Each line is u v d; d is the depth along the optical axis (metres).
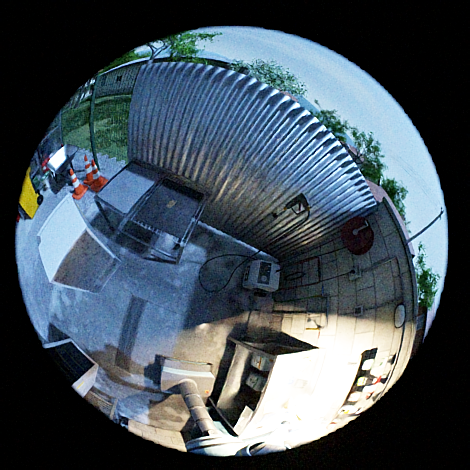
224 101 0.541
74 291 0.701
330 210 1.064
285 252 1.868
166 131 0.774
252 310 1.528
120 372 0.584
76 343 0.404
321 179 0.844
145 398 0.510
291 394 0.505
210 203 1.429
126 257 1.215
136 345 0.880
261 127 0.665
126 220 1.351
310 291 1.337
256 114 0.591
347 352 0.555
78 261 0.481
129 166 0.968
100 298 0.888
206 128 0.748
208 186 1.241
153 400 0.542
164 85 0.398
